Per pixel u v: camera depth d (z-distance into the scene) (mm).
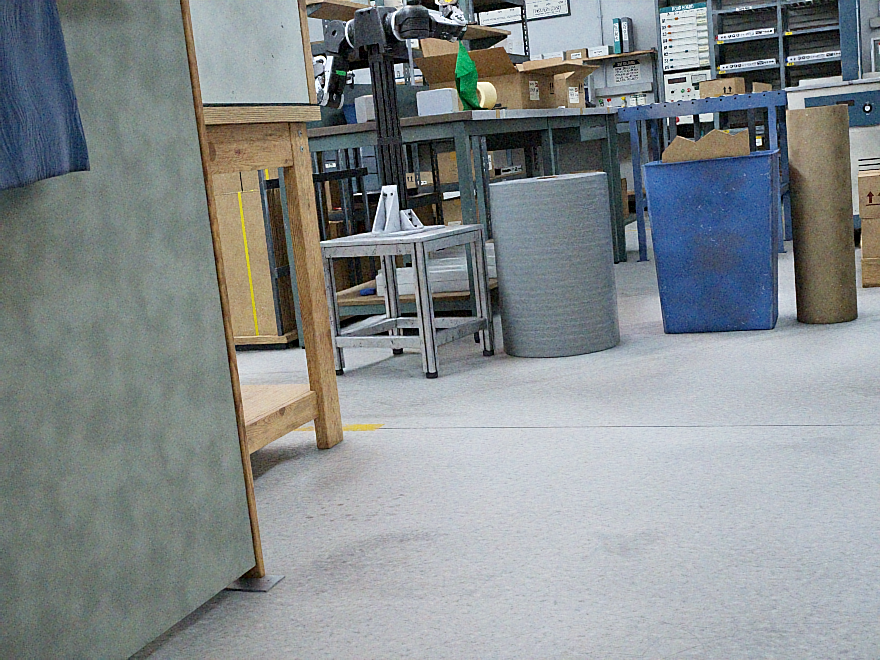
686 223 4090
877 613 1730
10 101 1438
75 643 1662
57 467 1641
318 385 3027
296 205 2953
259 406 2906
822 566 1929
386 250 3840
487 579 2026
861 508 2186
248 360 4587
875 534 2047
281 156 2878
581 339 3976
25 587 1572
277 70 2815
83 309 1706
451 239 3916
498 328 4733
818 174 4002
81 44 1724
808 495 2291
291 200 2955
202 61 2510
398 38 3865
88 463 1703
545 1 10404
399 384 3804
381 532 2336
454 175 7773
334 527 2399
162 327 1886
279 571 2174
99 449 1727
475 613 1885
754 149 7083
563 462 2700
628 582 1947
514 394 3475
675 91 9550
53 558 1626
